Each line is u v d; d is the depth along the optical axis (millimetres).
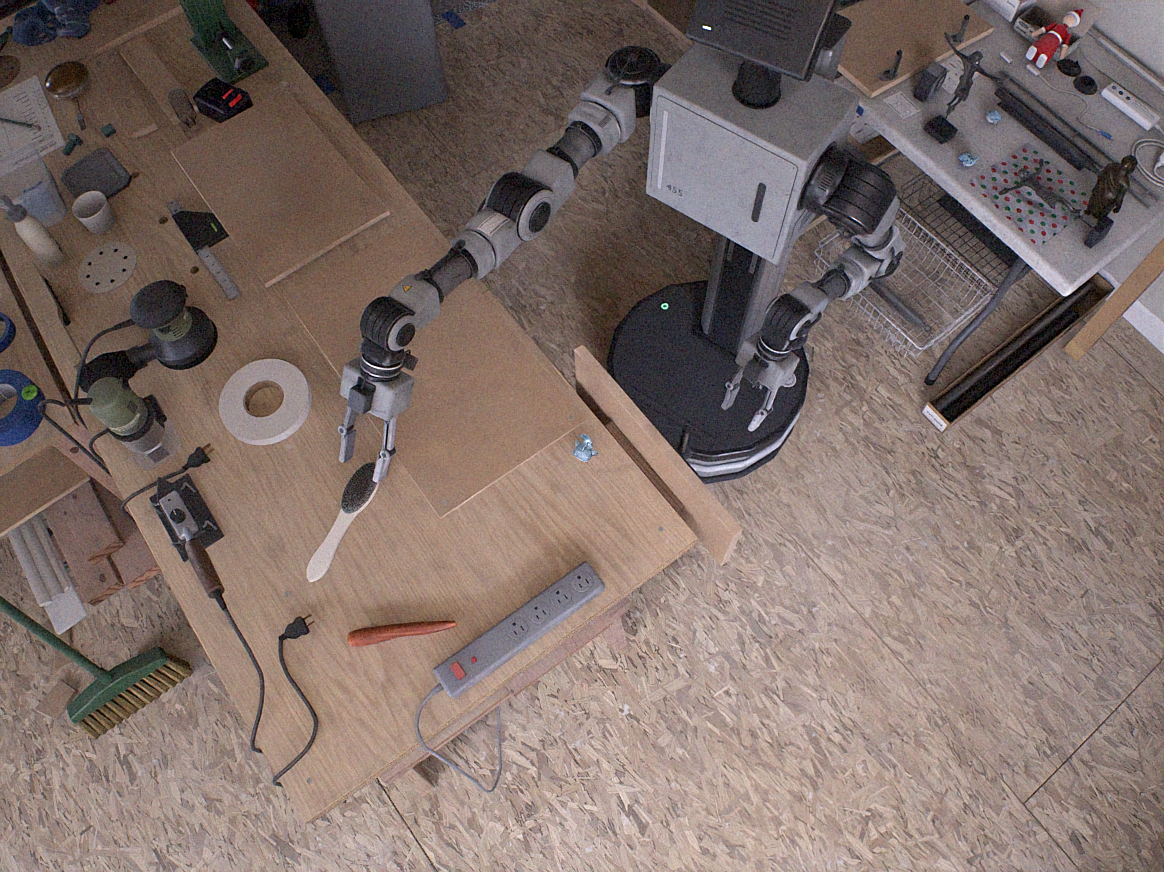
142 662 2107
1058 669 2236
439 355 1632
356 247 1743
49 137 1882
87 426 1576
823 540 2389
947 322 2681
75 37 2025
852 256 1696
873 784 2122
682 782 2128
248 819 2083
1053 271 1874
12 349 1717
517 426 1571
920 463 2485
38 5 2041
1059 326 2639
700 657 2257
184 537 1429
